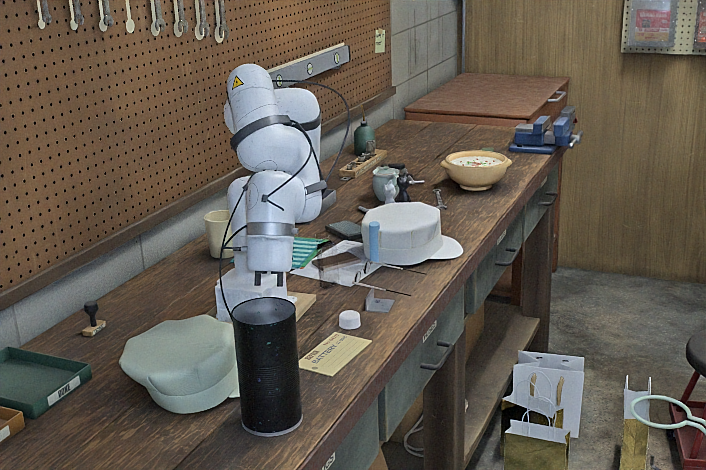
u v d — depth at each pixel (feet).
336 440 4.687
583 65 12.798
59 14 5.587
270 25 8.059
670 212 13.007
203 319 5.182
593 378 10.714
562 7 12.642
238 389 4.969
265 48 8.023
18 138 5.387
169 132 6.813
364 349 5.440
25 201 5.501
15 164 5.389
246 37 7.698
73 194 5.896
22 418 4.714
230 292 5.658
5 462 4.444
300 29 8.606
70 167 5.840
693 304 12.541
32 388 5.093
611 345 11.483
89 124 5.963
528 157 9.341
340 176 8.889
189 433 4.637
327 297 6.185
